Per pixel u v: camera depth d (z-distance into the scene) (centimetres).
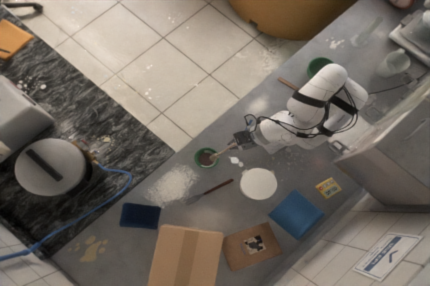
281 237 145.2
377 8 169.3
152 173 148.3
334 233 132.4
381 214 114.4
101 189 146.1
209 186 148.2
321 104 113.8
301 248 139.8
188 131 242.5
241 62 254.8
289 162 151.8
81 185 133.9
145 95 246.5
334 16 229.7
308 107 112.4
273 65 255.4
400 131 86.1
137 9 259.9
